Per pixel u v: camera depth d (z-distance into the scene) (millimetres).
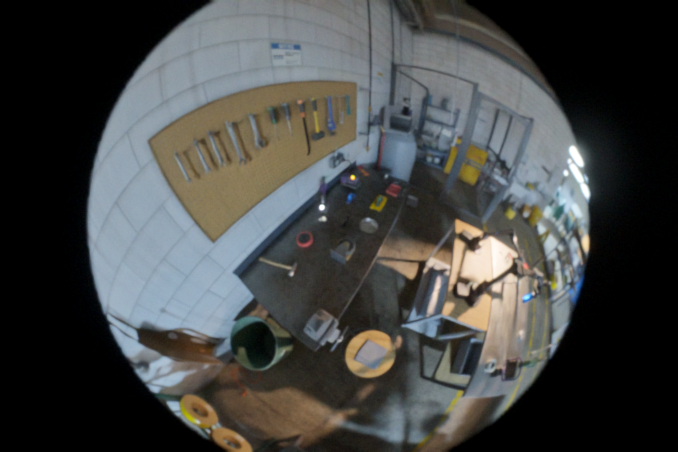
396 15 737
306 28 420
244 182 727
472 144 2528
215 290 763
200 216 554
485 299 681
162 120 212
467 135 1578
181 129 310
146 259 296
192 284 589
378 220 1247
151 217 313
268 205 984
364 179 1672
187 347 485
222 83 359
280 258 1034
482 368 340
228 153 572
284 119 754
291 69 595
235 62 330
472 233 1100
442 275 1463
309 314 775
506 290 665
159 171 301
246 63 377
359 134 1646
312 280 923
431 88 2479
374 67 1217
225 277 826
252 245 978
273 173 881
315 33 491
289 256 1045
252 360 833
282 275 945
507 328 449
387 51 1218
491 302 659
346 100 1081
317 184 1386
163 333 320
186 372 388
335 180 1622
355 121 1411
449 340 943
